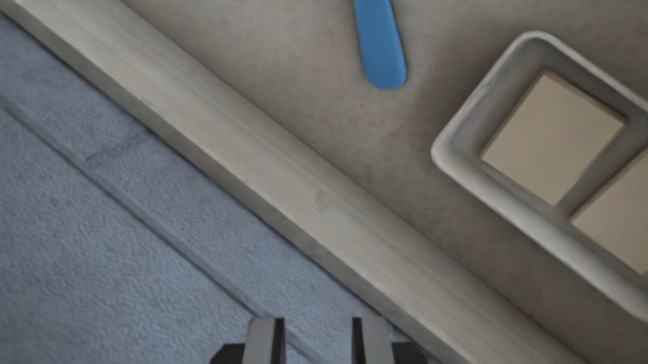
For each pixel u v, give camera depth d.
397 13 0.310
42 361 0.234
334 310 0.316
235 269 0.305
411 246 0.347
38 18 0.341
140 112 0.337
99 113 0.337
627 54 0.272
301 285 0.317
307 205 0.332
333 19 0.328
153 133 0.345
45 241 0.269
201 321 0.277
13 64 0.334
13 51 0.340
